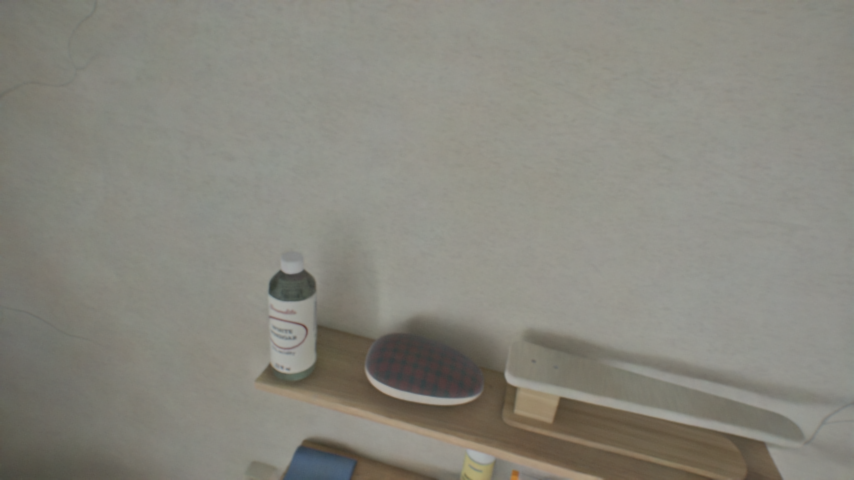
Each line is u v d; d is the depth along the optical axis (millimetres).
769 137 745
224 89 933
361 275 1036
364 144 909
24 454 1650
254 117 942
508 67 793
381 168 921
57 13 953
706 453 901
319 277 1065
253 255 1084
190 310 1203
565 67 773
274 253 1067
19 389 1512
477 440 886
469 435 894
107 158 1070
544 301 954
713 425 840
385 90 858
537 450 881
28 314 1358
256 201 1022
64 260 1237
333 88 880
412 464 1239
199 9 880
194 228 1092
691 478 864
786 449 960
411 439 1203
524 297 962
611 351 964
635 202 833
